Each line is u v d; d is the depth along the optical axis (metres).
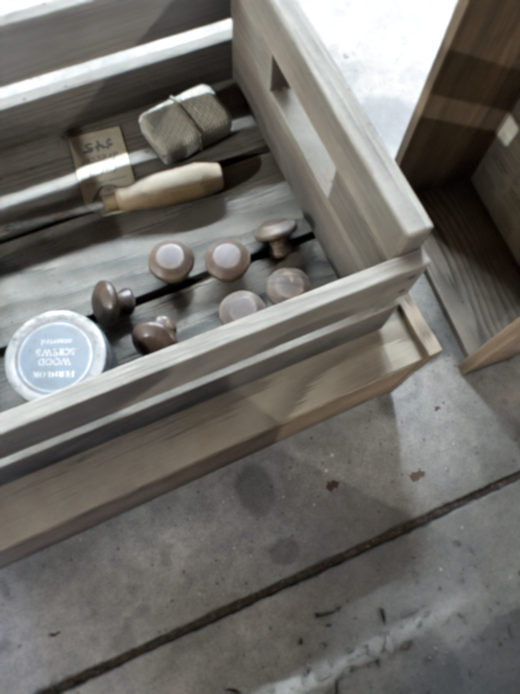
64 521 0.399
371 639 0.506
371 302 0.358
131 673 0.492
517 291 0.617
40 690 0.487
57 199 0.466
